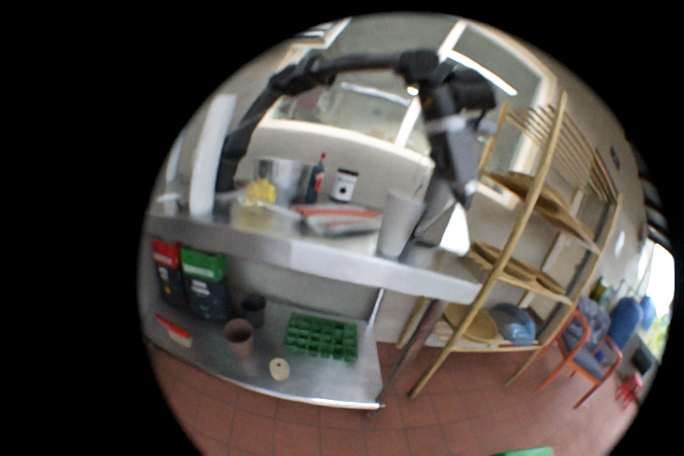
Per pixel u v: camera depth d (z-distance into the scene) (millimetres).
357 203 742
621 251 1563
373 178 772
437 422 864
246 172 600
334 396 642
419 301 1111
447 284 397
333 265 327
